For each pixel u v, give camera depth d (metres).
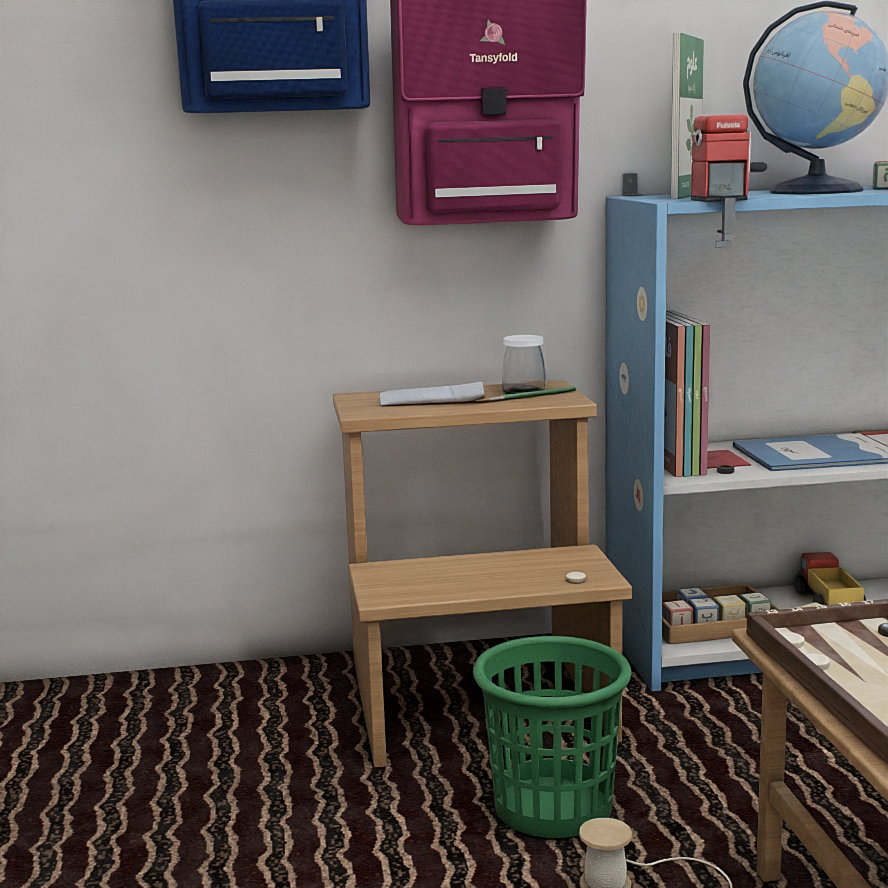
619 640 1.712
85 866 1.488
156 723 1.853
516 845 1.502
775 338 2.065
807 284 2.051
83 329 1.902
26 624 1.999
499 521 2.080
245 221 1.900
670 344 1.864
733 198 1.715
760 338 2.061
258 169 1.885
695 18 1.931
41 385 1.913
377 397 1.903
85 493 1.963
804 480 1.869
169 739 1.801
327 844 1.517
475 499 2.064
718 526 2.131
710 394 2.072
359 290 1.952
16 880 1.464
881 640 1.313
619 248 1.917
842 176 2.028
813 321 2.069
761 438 2.105
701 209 1.735
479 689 1.932
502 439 2.047
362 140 1.898
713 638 1.951
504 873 1.446
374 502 2.039
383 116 1.895
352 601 1.968
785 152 1.886
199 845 1.525
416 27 1.715
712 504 2.120
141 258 1.890
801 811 1.318
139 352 1.923
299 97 1.744
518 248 1.975
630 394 1.910
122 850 1.519
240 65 1.697
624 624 2.031
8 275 1.867
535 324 2.009
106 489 1.966
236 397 1.963
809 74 1.765
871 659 1.267
